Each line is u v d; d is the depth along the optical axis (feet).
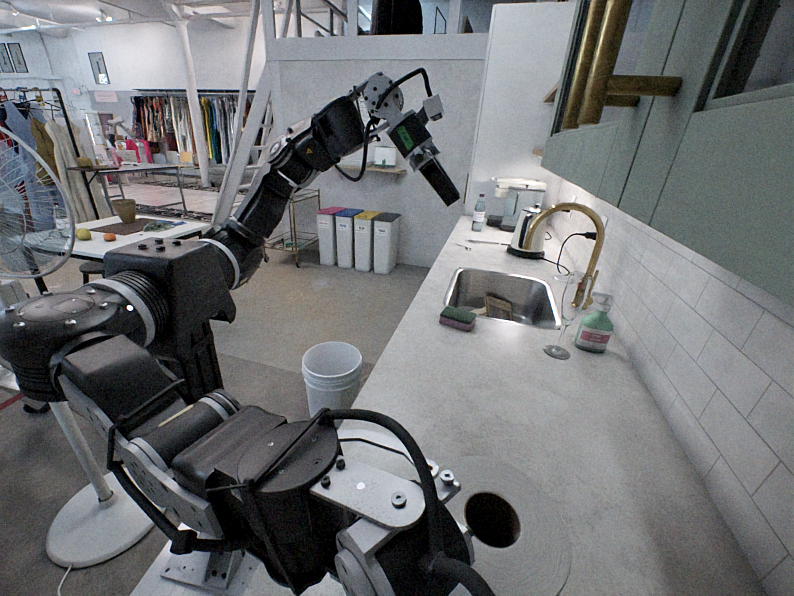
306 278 11.575
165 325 1.477
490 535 0.937
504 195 6.742
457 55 10.092
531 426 2.083
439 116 1.731
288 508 0.601
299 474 0.627
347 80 11.329
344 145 1.814
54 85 36.149
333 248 12.542
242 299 9.889
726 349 1.783
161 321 1.438
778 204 0.319
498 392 2.356
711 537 1.513
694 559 1.426
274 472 0.639
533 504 0.854
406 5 13.636
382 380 2.409
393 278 11.990
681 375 2.119
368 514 0.545
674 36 0.606
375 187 12.549
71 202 12.299
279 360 7.341
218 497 0.730
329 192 13.177
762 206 0.339
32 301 1.149
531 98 6.698
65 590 3.491
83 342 1.067
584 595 1.294
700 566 1.401
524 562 0.730
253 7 11.568
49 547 3.775
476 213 6.459
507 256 5.249
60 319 1.094
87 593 3.483
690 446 1.920
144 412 0.999
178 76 31.430
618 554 1.434
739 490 1.540
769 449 1.431
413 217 12.582
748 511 1.473
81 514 4.080
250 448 0.712
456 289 4.487
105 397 0.956
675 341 2.246
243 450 0.727
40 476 4.620
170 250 1.521
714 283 1.967
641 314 2.771
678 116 0.538
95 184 12.965
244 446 0.739
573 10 5.972
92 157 14.312
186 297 1.537
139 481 0.879
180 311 1.510
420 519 0.534
